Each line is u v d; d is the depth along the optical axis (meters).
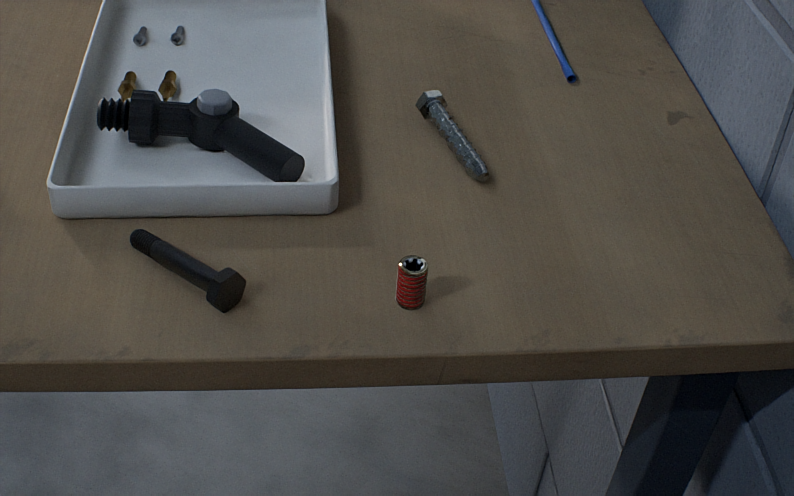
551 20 0.777
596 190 0.610
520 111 0.672
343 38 0.734
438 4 0.785
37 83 0.669
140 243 0.535
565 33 0.762
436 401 1.507
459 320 0.518
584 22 0.778
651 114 0.681
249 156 0.585
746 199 0.613
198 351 0.491
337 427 1.458
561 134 0.654
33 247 0.541
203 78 0.675
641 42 0.760
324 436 1.444
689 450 0.631
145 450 1.403
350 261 0.548
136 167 0.595
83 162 0.596
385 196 0.593
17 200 0.572
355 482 1.385
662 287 0.546
